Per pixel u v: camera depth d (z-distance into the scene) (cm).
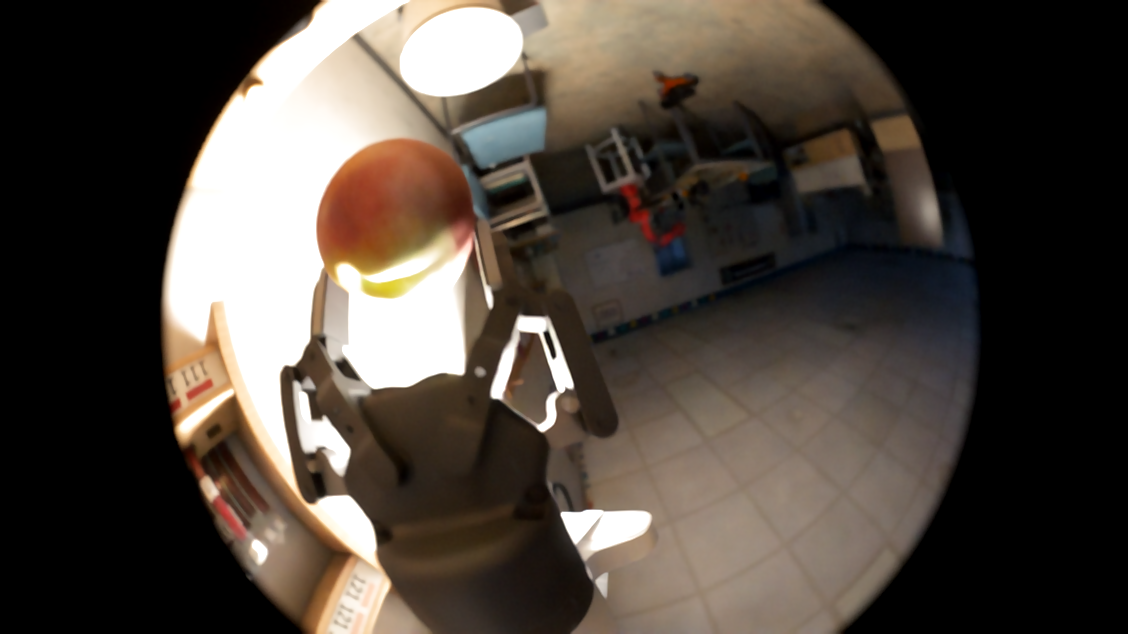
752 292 499.0
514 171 138.7
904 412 58.7
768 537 77.6
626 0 35.7
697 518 118.9
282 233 18.0
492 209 210.8
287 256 19.6
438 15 14.2
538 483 6.8
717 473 147.3
